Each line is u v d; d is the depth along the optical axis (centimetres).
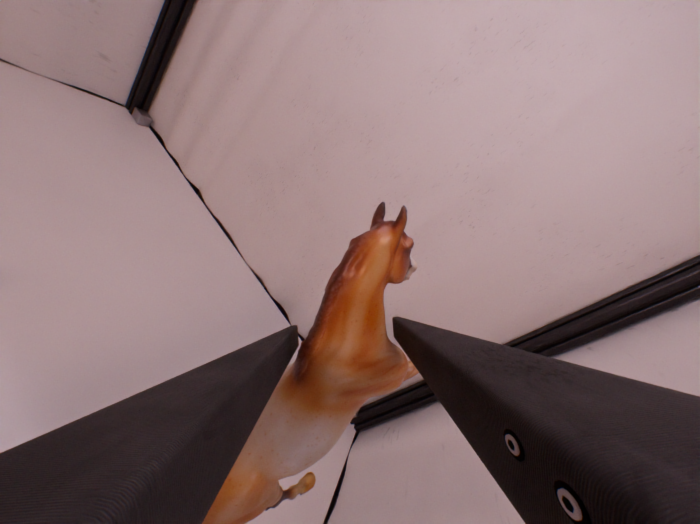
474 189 34.8
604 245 31.3
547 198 32.2
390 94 36.4
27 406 20.8
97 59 46.2
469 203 35.7
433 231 38.4
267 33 41.8
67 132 39.9
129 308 31.4
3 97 35.2
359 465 39.8
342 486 38.4
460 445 30.8
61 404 22.3
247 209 52.2
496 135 33.2
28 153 33.3
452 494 26.0
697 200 27.2
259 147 47.4
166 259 39.8
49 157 35.2
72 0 38.1
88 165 39.2
